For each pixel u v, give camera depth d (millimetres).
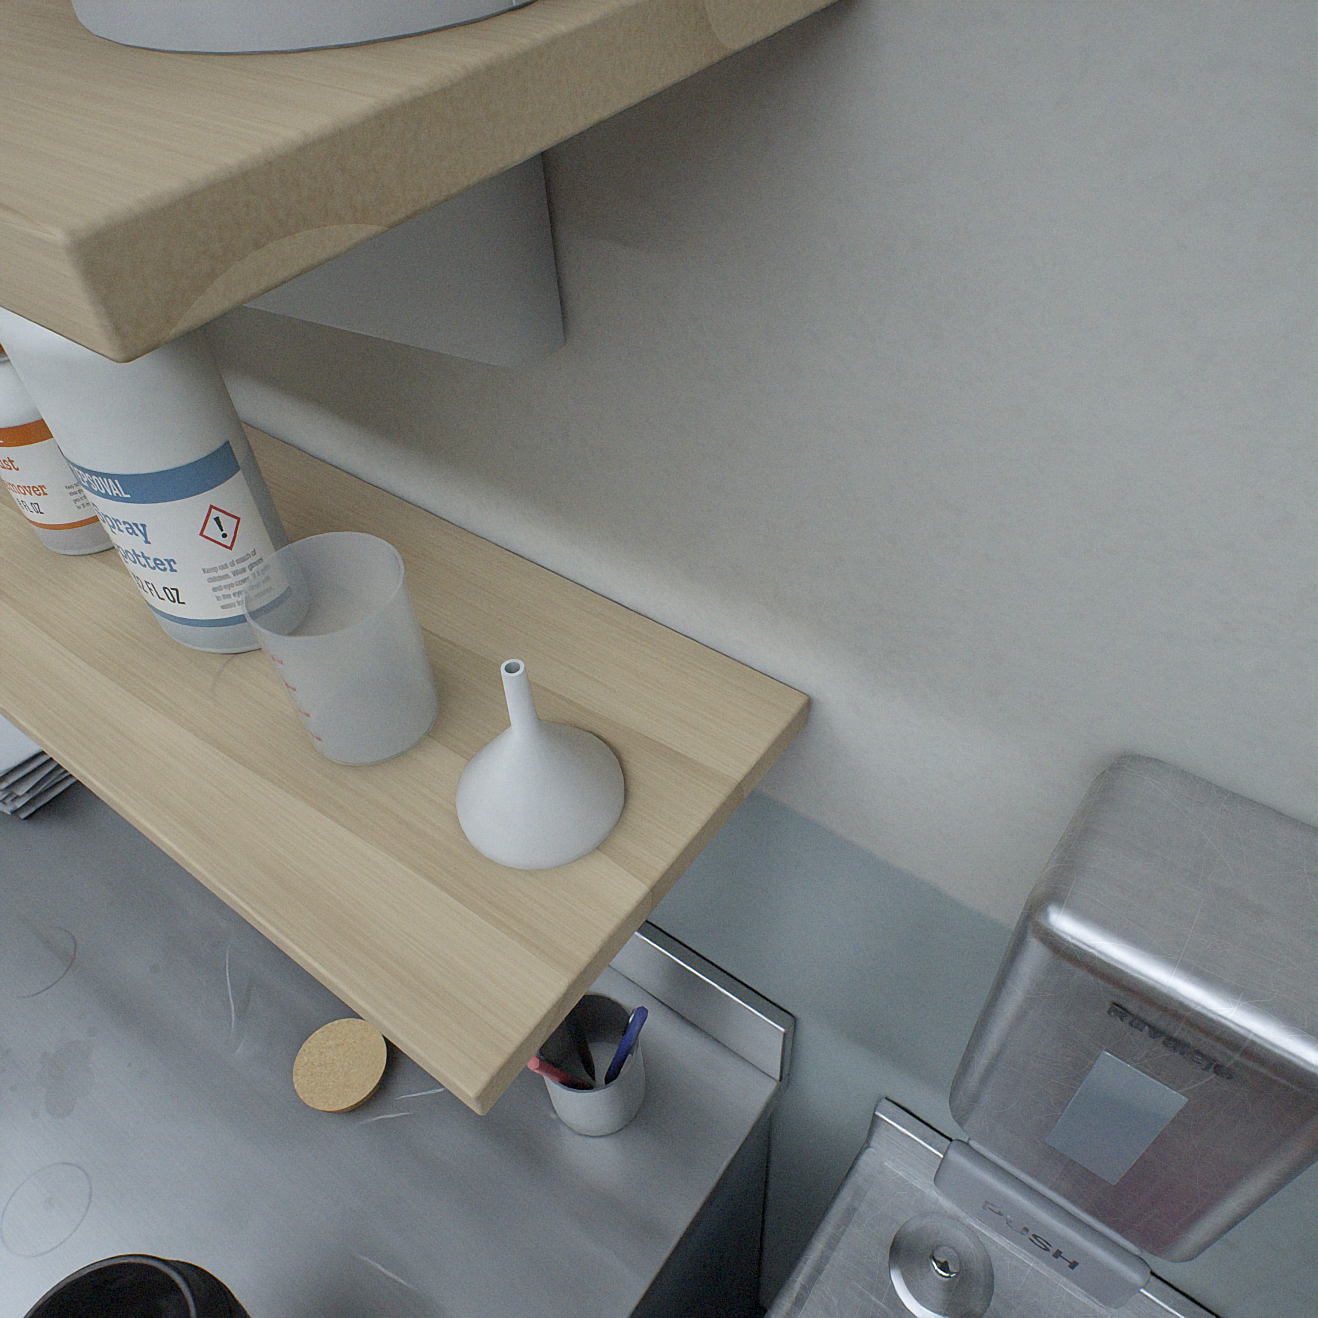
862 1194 706
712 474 425
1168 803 347
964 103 275
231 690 492
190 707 486
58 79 182
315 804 442
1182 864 330
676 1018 801
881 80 285
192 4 181
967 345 318
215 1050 804
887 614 413
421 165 175
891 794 485
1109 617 348
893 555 391
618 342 411
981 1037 393
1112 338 289
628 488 465
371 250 328
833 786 511
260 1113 768
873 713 456
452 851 421
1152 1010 312
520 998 375
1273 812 345
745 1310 1260
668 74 216
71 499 544
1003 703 403
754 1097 756
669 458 435
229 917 887
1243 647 324
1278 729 334
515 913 399
